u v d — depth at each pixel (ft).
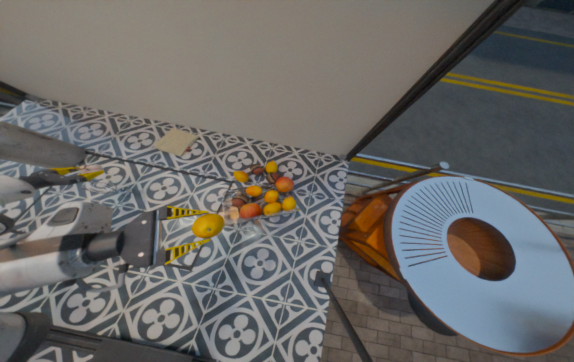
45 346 1.454
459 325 1.604
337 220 2.122
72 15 1.141
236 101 1.726
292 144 2.484
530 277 1.841
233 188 2.206
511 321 1.649
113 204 2.008
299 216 2.109
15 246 0.538
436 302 1.672
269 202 1.932
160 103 2.062
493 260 2.352
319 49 1.043
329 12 0.851
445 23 0.805
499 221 2.104
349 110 1.530
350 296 4.145
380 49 0.975
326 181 2.351
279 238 1.978
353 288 4.224
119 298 1.631
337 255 4.531
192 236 1.919
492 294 1.740
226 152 2.437
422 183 2.263
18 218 1.868
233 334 1.578
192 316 1.613
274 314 1.666
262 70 1.282
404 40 0.907
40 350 1.442
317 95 1.425
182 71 1.456
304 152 2.538
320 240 2.002
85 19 1.151
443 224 2.032
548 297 1.767
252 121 2.057
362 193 5.388
